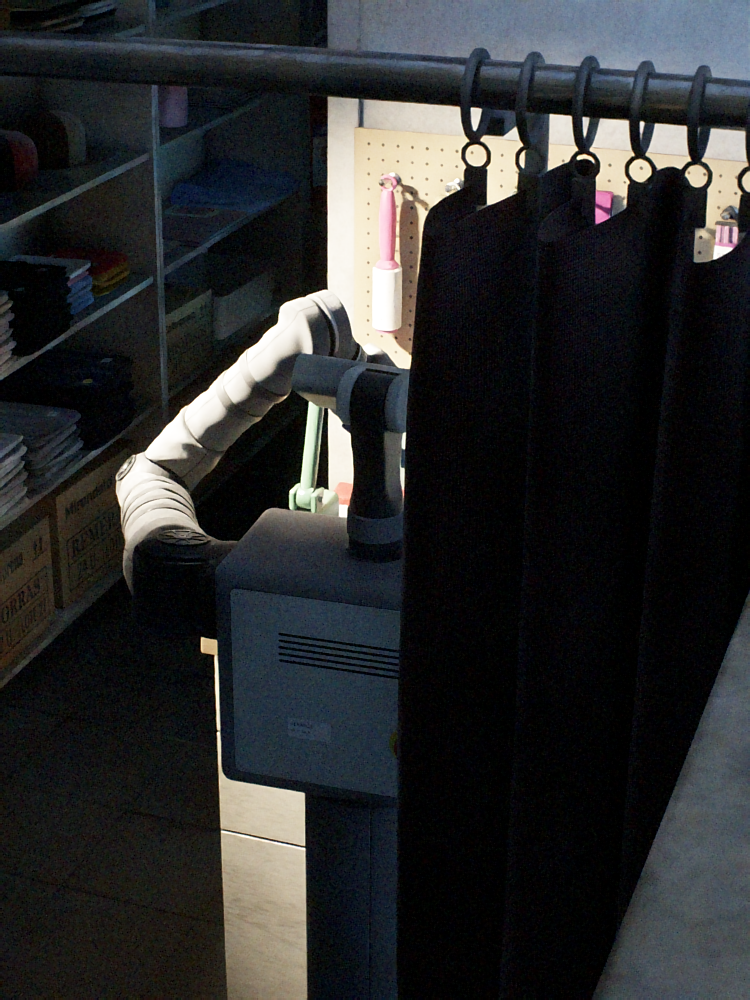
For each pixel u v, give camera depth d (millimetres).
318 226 6699
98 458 4660
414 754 986
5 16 3866
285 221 5647
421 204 3009
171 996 3339
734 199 2826
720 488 884
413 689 970
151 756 4113
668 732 926
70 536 4525
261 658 2020
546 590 917
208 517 5305
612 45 2821
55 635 4453
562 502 902
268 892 2937
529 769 956
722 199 2833
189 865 3726
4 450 4114
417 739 983
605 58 2833
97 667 4488
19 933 3509
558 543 910
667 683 912
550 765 959
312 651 1997
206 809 3917
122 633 4652
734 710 250
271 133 5555
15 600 4283
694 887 213
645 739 925
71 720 4255
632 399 1009
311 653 1998
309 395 2022
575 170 913
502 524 965
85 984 3368
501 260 916
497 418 937
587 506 917
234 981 3035
